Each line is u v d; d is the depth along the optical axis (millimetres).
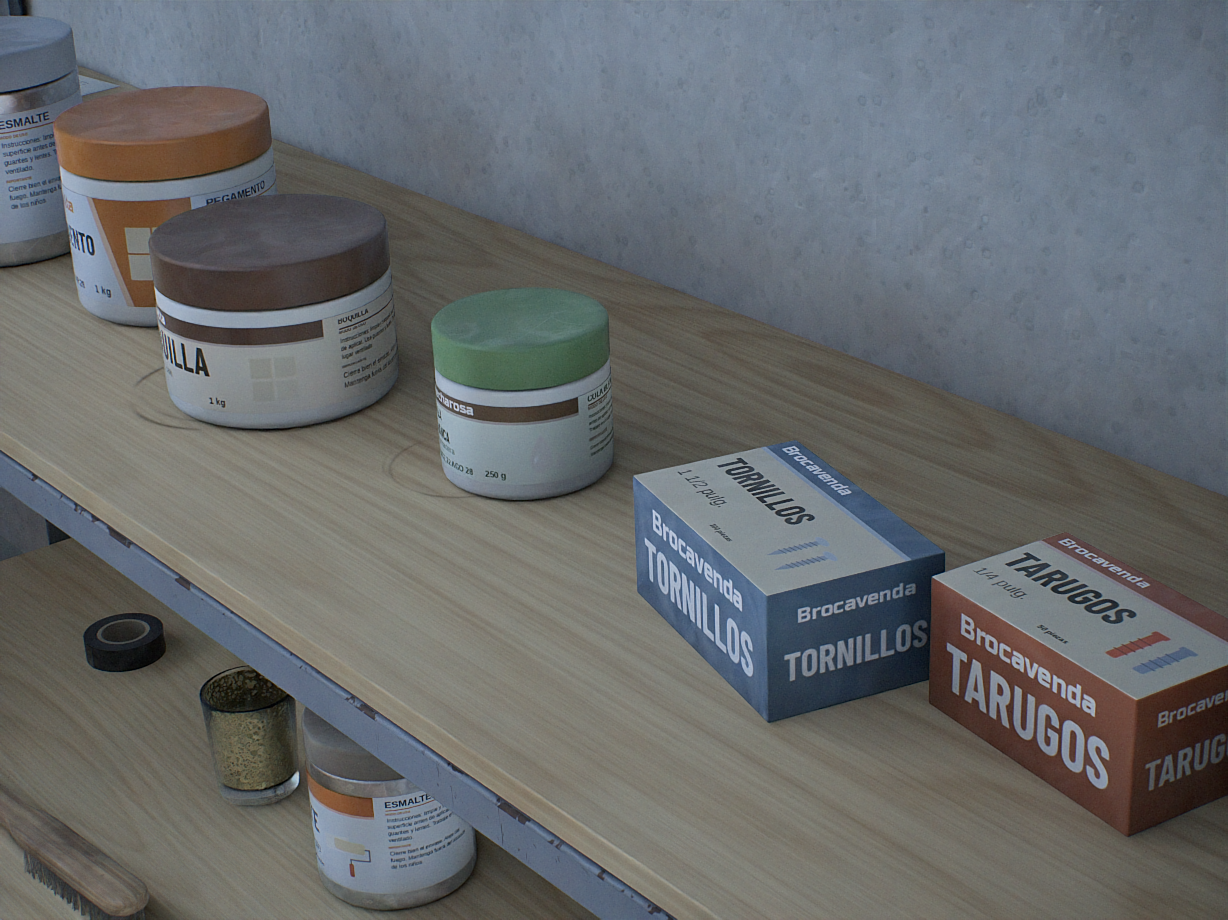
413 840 1394
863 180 1044
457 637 826
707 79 1113
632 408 1019
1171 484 922
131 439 1009
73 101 1238
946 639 749
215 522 925
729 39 1091
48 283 1213
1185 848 683
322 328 995
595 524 909
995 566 753
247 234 1021
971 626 735
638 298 1154
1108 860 679
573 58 1196
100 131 1119
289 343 992
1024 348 993
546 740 756
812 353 1073
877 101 1022
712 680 789
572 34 1191
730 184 1123
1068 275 960
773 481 822
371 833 1388
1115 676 682
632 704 776
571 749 750
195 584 898
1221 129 874
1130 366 947
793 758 740
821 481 821
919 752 740
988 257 995
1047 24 929
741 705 772
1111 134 919
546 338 911
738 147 1109
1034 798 712
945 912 658
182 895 1441
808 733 754
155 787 1562
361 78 1375
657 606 835
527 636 824
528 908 1413
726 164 1121
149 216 1112
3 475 1034
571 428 922
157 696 1679
